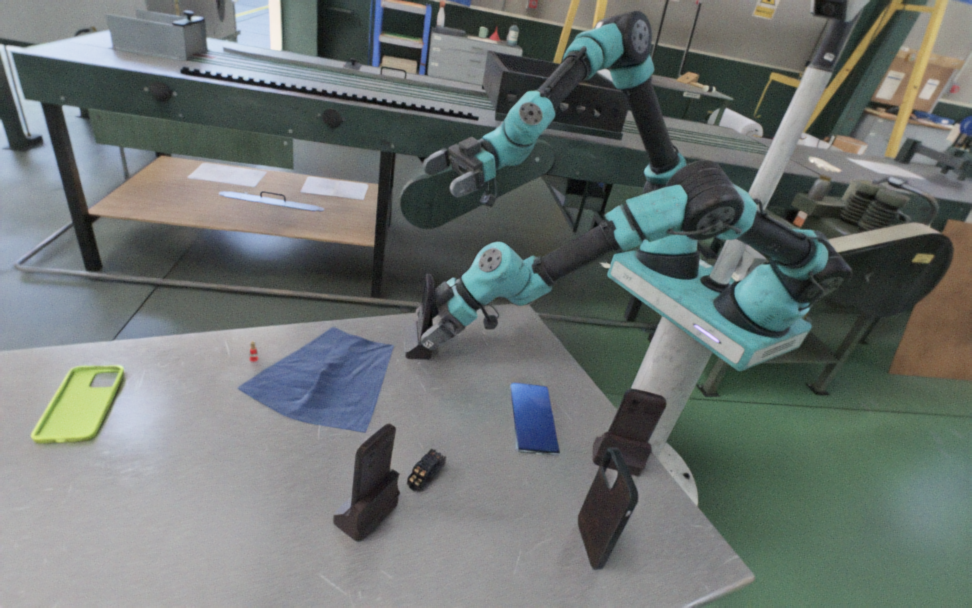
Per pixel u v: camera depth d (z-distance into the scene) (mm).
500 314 1192
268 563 632
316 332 1020
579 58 1097
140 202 2430
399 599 623
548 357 1086
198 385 851
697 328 1335
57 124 2016
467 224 3550
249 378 884
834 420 2416
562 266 970
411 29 5390
